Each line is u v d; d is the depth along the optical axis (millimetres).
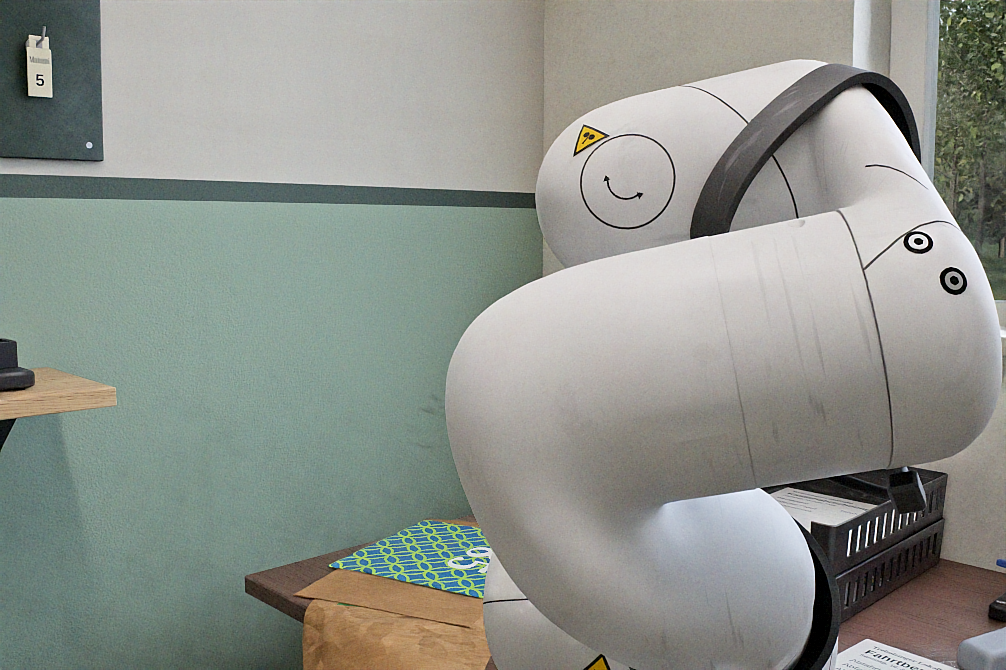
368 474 1650
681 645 318
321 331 1560
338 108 1547
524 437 294
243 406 1472
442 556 1355
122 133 1306
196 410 1417
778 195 365
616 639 312
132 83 1309
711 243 307
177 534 1411
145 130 1328
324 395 1574
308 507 1570
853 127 337
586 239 387
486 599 465
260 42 1440
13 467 1240
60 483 1285
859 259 280
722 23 1581
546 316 302
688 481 299
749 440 287
